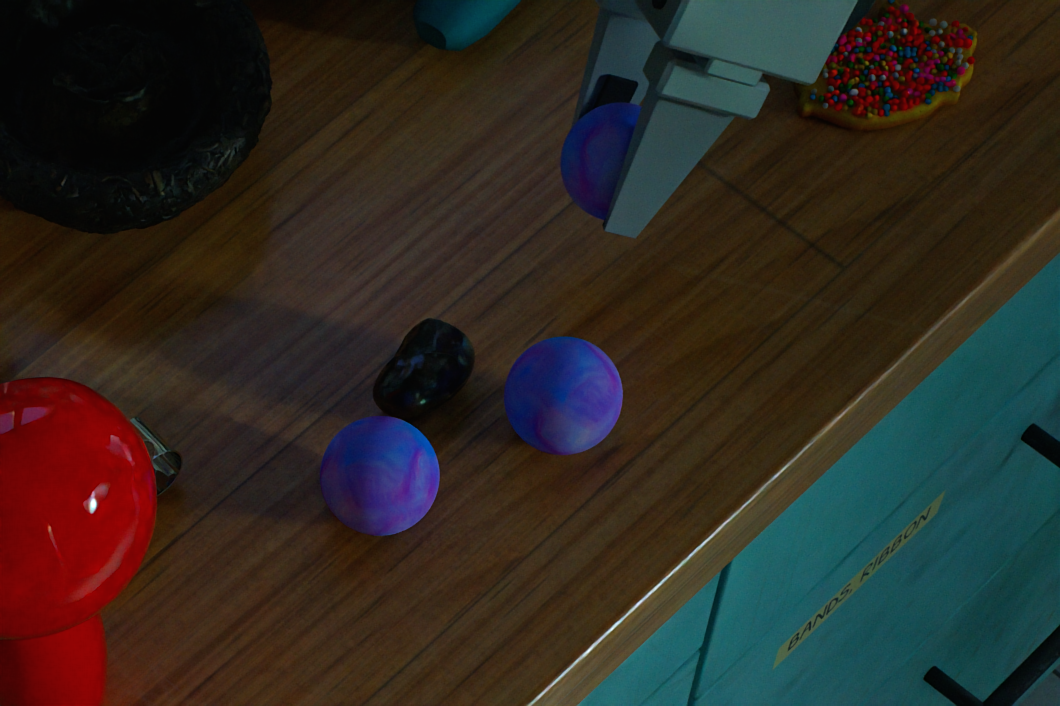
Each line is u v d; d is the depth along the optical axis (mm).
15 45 922
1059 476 1368
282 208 925
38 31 926
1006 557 1400
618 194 849
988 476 1252
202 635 849
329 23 962
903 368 897
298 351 898
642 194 850
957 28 946
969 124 935
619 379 859
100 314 906
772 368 890
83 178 880
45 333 903
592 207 864
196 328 903
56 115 904
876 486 1115
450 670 842
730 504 867
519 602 852
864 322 898
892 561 1221
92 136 901
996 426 1201
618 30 864
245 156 897
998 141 931
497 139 936
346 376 893
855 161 928
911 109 931
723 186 925
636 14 861
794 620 1159
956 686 1435
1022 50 949
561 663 842
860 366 890
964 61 940
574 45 955
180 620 852
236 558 862
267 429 884
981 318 928
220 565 861
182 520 869
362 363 895
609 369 855
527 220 920
